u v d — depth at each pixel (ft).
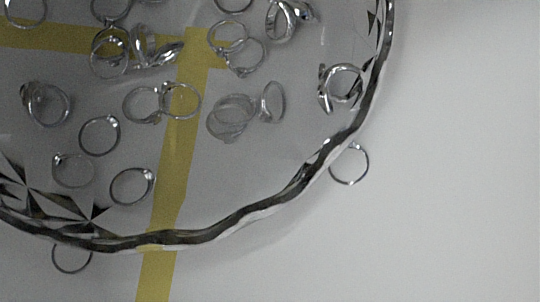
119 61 2.258
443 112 2.240
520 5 2.304
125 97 2.232
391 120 2.240
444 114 2.239
